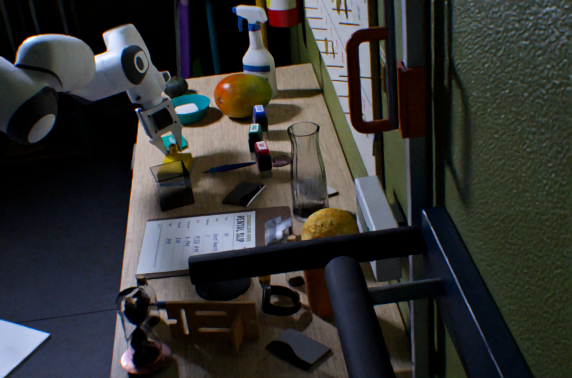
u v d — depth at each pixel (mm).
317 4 2128
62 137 4337
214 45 3238
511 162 787
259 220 1855
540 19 666
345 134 2028
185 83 2481
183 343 1526
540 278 749
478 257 951
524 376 805
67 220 3749
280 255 1085
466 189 964
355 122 1062
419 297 1011
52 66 1611
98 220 3723
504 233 839
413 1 993
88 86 1938
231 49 4605
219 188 2002
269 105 2382
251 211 1887
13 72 1583
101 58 1931
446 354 1195
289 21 2682
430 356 1264
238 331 1472
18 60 1621
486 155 866
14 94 1558
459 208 1008
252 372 1443
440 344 1228
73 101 4026
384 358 893
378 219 1339
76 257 3484
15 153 4207
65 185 4033
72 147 4225
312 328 1528
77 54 1670
